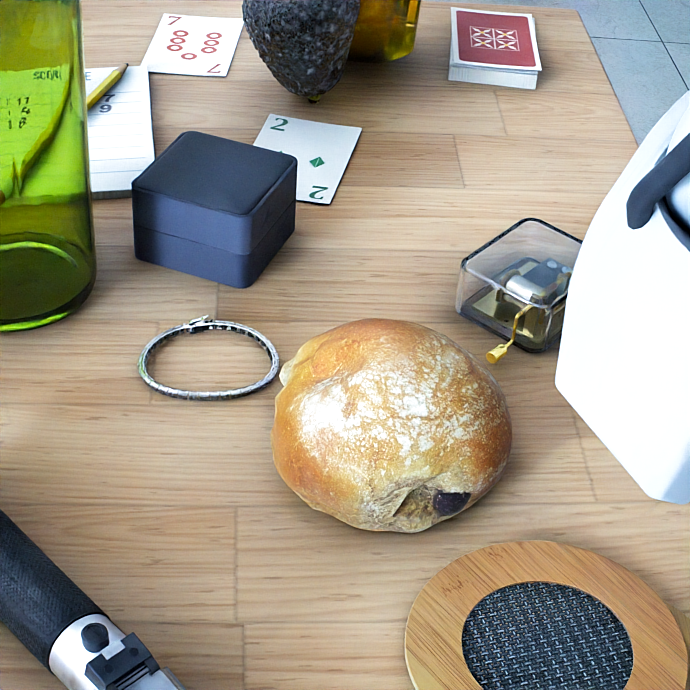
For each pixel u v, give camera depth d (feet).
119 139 2.407
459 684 1.534
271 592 1.636
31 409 1.841
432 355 1.729
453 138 2.575
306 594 1.640
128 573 1.629
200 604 1.606
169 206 2.058
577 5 9.129
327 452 1.663
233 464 1.806
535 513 1.799
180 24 2.848
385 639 1.599
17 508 1.689
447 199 2.397
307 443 1.677
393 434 1.659
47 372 1.907
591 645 1.608
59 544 1.651
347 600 1.641
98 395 1.882
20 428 1.808
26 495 1.710
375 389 1.673
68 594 1.458
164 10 2.906
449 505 1.725
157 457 1.798
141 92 2.556
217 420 1.872
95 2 2.911
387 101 2.665
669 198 1.273
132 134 2.426
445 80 2.766
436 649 1.572
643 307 1.245
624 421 1.278
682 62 8.594
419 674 1.539
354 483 1.665
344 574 1.674
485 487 1.756
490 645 1.598
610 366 1.287
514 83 2.770
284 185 2.143
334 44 2.457
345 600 1.640
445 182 2.443
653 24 9.030
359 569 1.684
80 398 1.872
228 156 2.152
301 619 1.608
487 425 1.724
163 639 1.555
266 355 1.997
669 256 1.229
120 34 2.792
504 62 2.768
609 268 1.287
